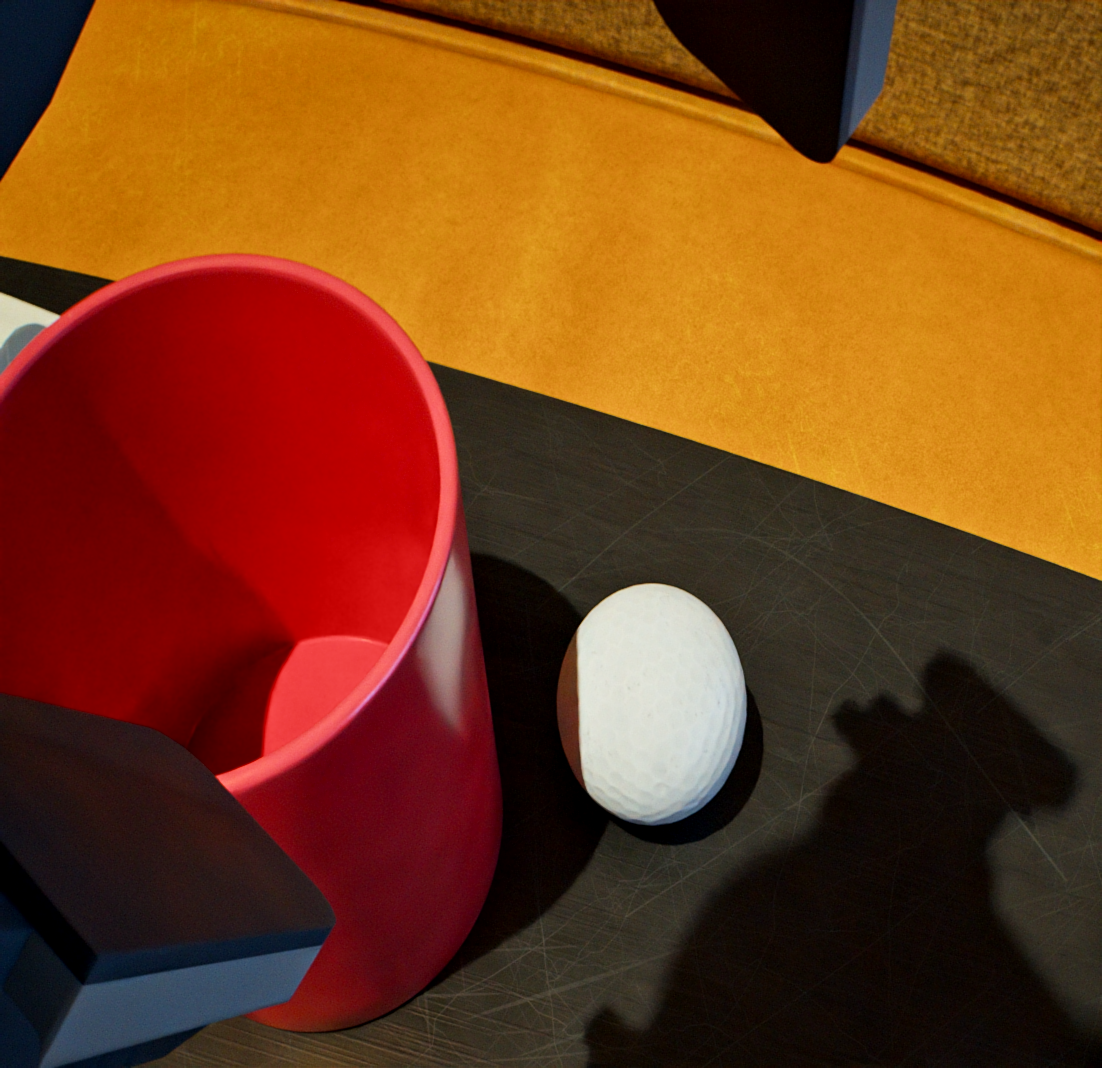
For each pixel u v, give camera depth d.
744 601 0.270
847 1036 0.241
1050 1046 0.249
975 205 0.761
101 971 0.055
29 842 0.056
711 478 0.279
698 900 0.245
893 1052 0.242
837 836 0.255
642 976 0.237
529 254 0.679
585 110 0.727
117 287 0.154
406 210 0.676
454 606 0.159
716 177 0.727
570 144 0.713
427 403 0.157
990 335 0.723
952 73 0.680
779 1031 0.239
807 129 0.087
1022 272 0.749
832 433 0.676
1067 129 0.693
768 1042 0.238
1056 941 0.257
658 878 0.245
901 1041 0.243
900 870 0.255
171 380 0.172
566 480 0.272
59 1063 0.056
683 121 0.738
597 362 0.664
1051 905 0.259
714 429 0.662
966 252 0.745
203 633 0.220
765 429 0.669
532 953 0.235
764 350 0.688
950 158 0.735
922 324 0.714
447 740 0.174
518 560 0.263
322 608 0.236
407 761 0.162
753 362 0.684
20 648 0.161
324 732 0.139
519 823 0.243
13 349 0.249
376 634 0.244
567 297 0.675
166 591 0.204
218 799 0.087
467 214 0.682
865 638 0.273
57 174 0.644
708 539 0.274
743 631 0.267
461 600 0.163
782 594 0.272
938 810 0.262
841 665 0.269
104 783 0.070
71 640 0.180
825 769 0.260
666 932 0.241
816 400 0.682
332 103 0.694
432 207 0.680
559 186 0.699
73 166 0.647
